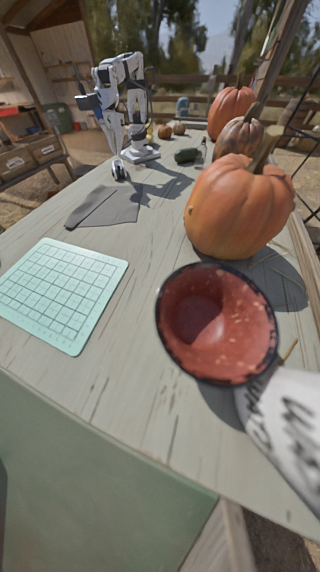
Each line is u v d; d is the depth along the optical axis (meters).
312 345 0.171
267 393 0.100
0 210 1.831
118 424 0.133
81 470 0.141
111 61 0.273
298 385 0.083
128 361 0.166
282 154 3.050
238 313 0.157
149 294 0.217
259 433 0.101
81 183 0.442
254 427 0.107
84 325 0.188
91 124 4.700
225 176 0.154
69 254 0.262
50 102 4.219
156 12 14.619
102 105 0.320
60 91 4.135
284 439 0.078
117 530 0.135
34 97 2.499
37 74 3.690
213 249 0.211
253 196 0.141
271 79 0.842
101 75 0.284
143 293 0.218
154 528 0.124
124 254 0.264
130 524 0.130
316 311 0.191
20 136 3.514
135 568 0.134
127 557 0.135
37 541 0.174
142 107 0.401
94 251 0.269
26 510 0.174
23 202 1.933
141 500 0.125
